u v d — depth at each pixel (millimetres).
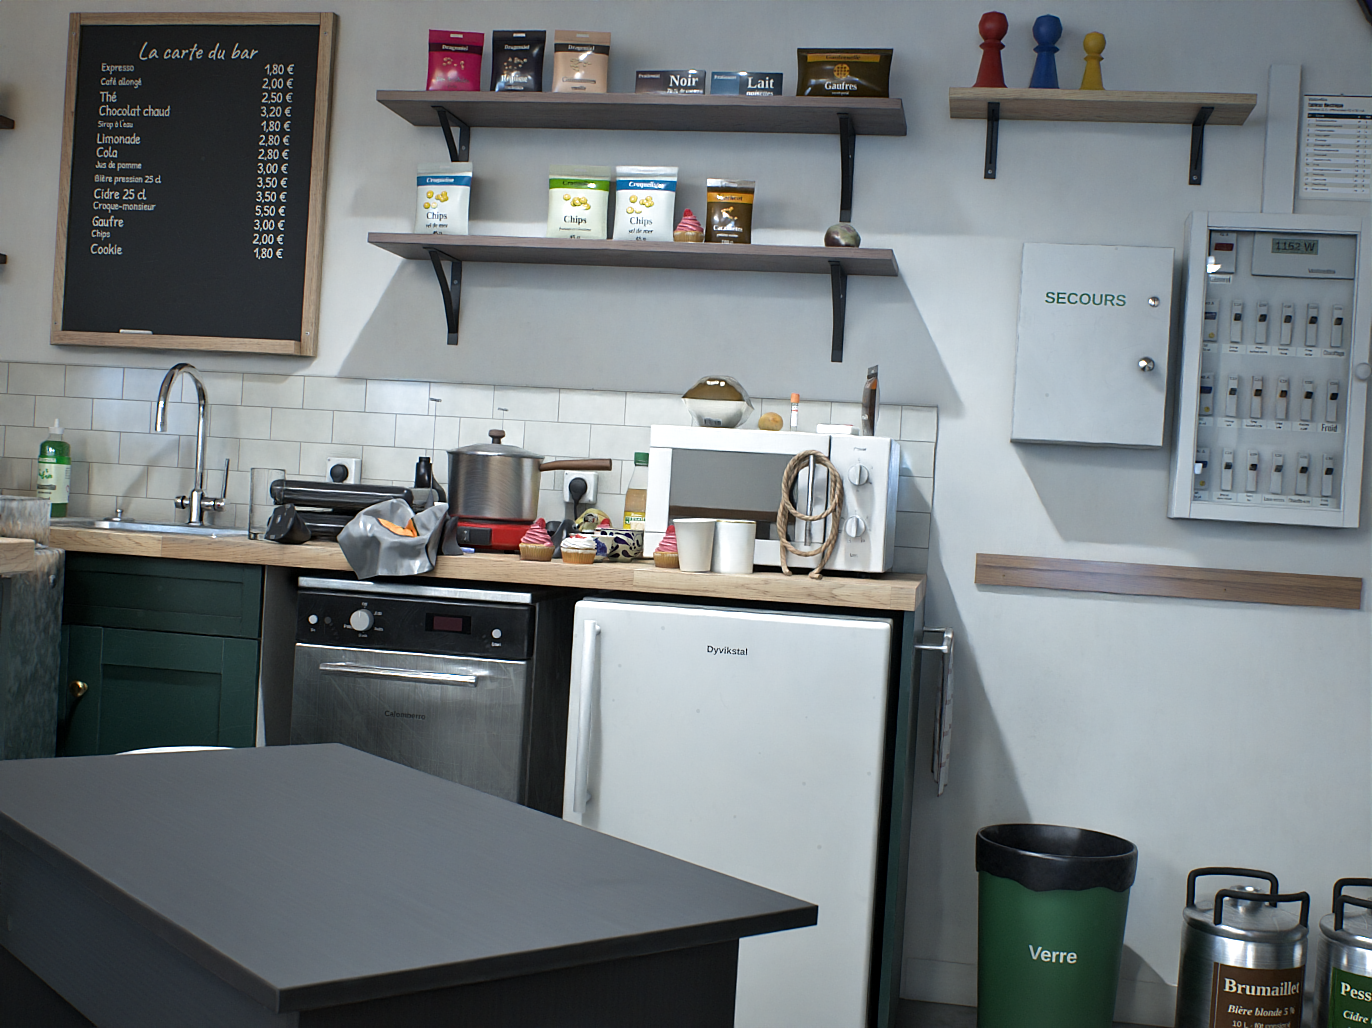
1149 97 3194
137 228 3751
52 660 2952
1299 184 3314
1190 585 3349
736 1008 2887
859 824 2846
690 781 2899
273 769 1682
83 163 3774
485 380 3625
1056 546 3408
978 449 3435
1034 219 3411
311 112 3674
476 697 3012
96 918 1349
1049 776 3414
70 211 3782
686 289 3543
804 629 2861
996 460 3429
